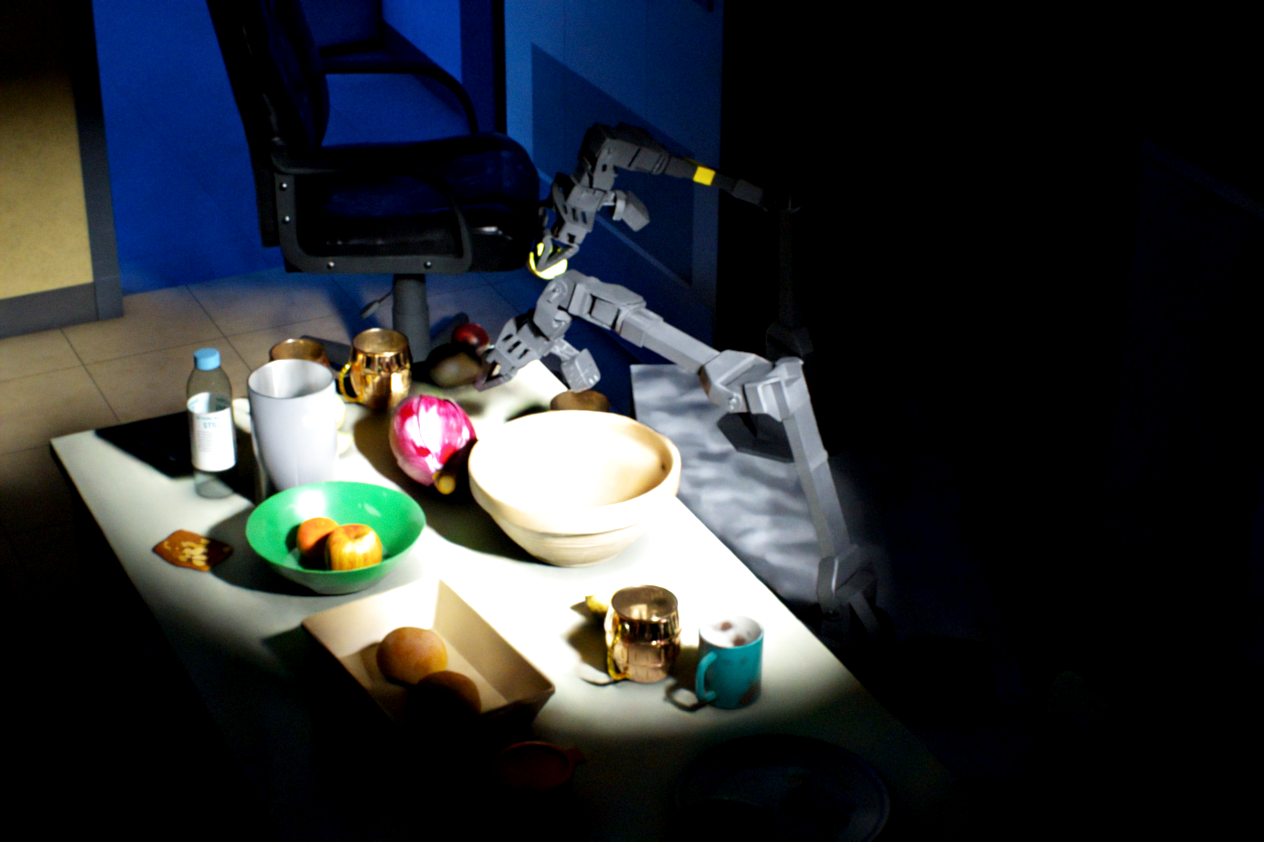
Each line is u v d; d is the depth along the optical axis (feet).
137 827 10.749
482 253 15.917
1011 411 17.351
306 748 9.653
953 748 10.310
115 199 20.705
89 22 17.590
